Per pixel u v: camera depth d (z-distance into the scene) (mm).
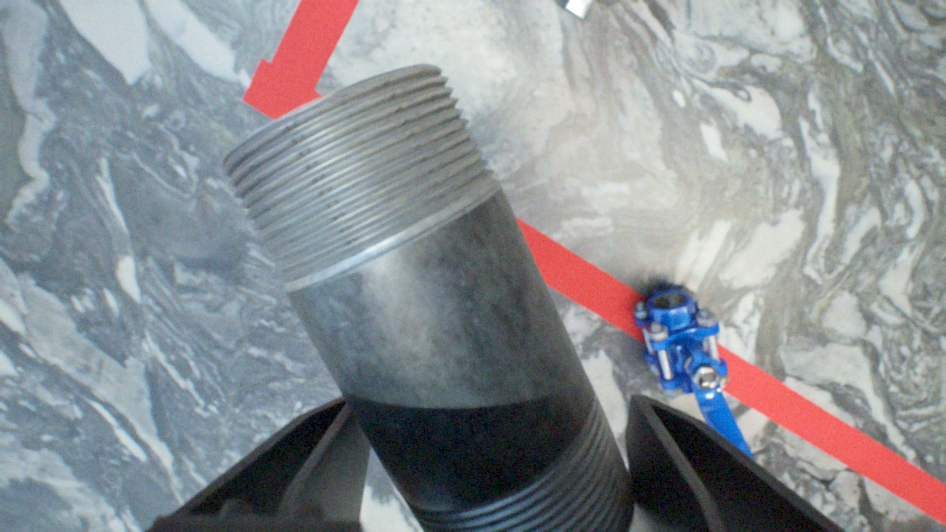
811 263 356
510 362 90
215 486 92
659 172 335
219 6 301
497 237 92
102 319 370
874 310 368
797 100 319
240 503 58
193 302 366
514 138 327
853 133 326
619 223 346
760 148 329
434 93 89
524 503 93
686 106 321
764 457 412
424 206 85
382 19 304
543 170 334
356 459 111
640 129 325
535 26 305
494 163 333
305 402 394
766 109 321
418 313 84
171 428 403
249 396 393
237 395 392
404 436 92
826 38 307
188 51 310
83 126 324
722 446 96
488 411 89
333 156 80
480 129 325
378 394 90
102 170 334
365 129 81
